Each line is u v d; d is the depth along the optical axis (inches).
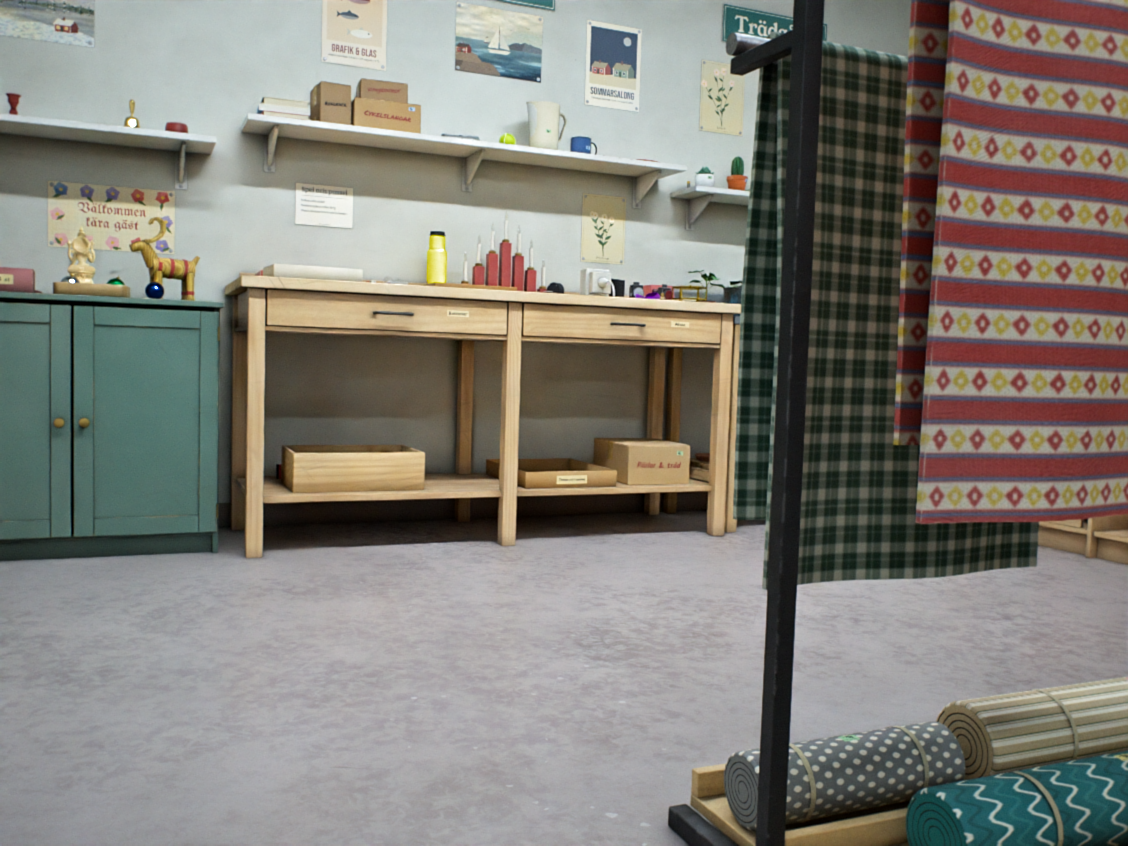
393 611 100.79
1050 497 43.65
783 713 47.14
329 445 141.83
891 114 53.35
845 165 52.14
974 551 57.34
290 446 139.62
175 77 137.97
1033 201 42.68
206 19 138.99
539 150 149.76
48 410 117.36
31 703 71.84
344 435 150.80
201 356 123.39
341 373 149.94
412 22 150.28
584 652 88.83
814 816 52.16
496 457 160.66
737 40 49.77
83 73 133.49
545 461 160.07
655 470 149.92
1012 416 42.94
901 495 54.94
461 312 132.22
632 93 165.34
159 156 137.91
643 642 92.57
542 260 161.31
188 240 140.18
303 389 147.91
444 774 62.07
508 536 137.31
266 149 143.24
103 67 134.38
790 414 46.05
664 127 168.20
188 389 123.29
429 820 55.87
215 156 140.76
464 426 155.07
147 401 121.55
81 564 117.44
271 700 74.13
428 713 72.52
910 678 84.27
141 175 137.20
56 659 82.00
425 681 79.58
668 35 167.25
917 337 43.14
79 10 132.69
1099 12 43.12
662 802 59.11
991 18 41.37
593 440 167.24
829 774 51.97
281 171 144.42
